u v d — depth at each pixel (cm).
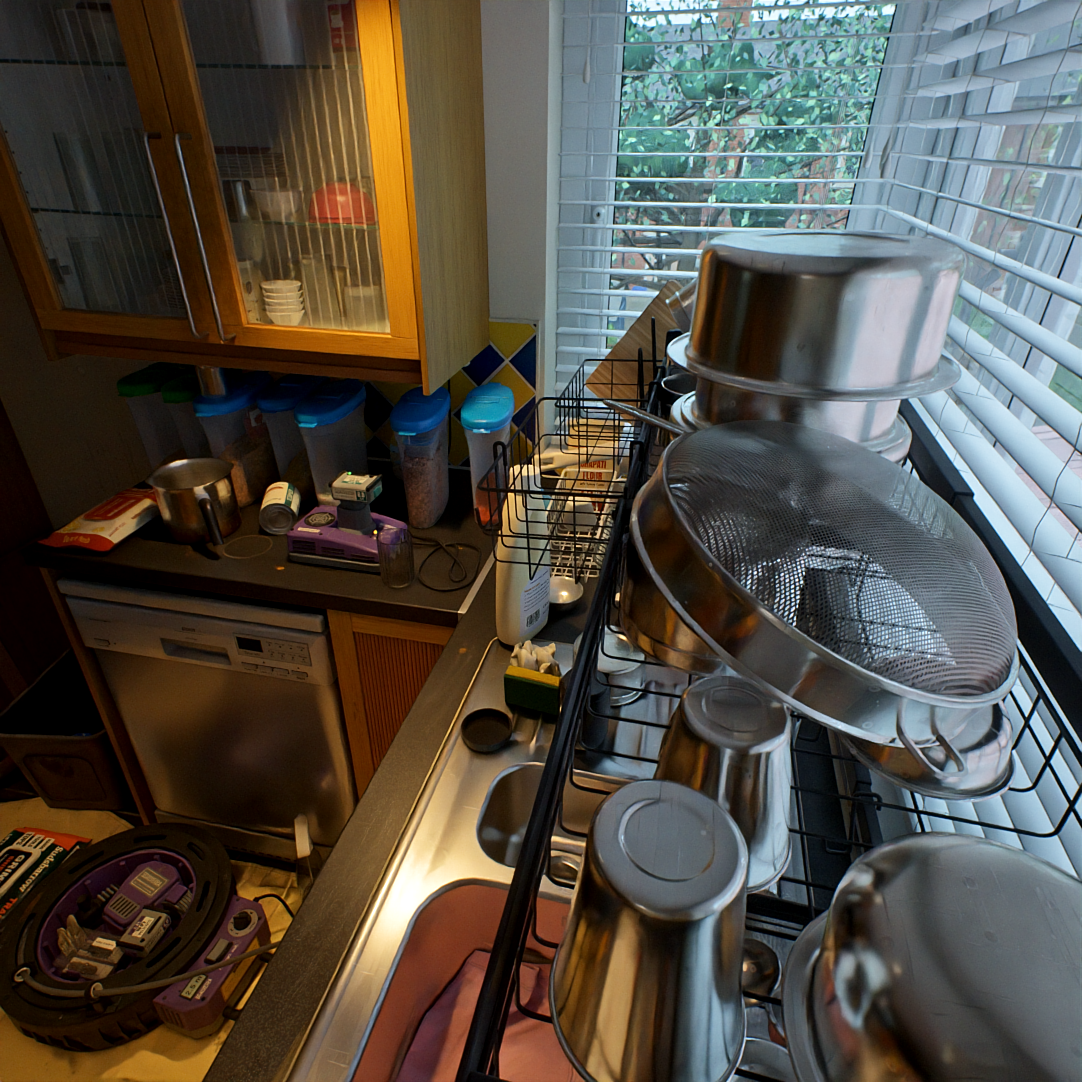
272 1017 68.9
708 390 52.6
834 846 85.4
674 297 86.5
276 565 140.0
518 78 137.6
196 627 144.2
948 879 23.6
